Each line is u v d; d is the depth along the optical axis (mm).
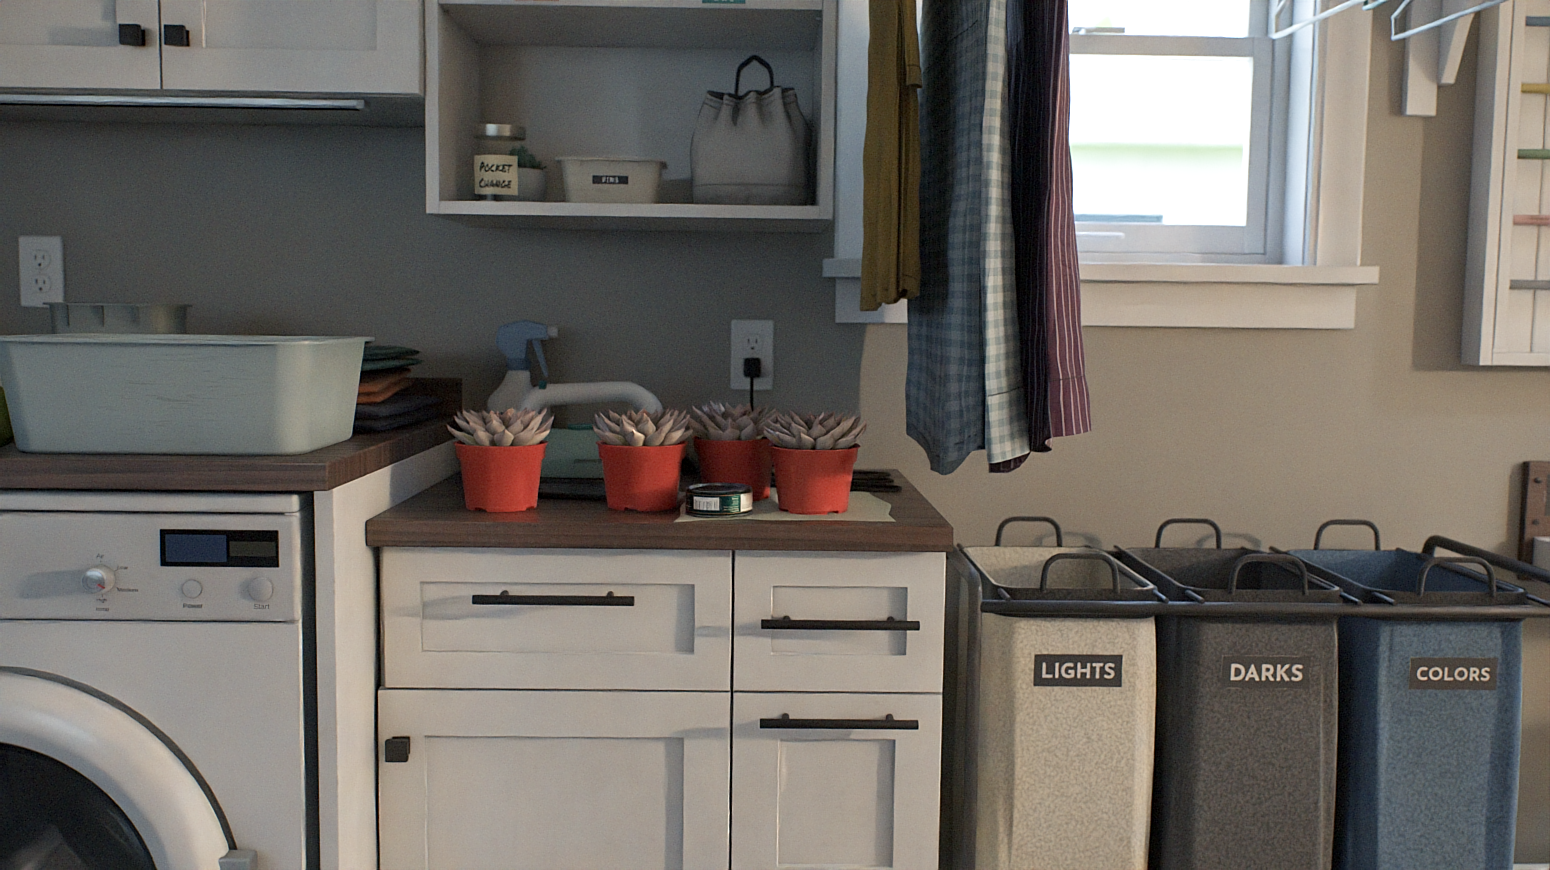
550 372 2248
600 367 2248
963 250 1690
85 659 1525
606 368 2249
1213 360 2263
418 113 2063
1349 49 2207
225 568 1512
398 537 1639
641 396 2005
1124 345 2258
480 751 1697
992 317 1608
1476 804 1884
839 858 1716
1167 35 2306
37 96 1923
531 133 2202
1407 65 2212
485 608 1682
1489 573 1850
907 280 1702
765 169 1982
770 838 1705
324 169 2213
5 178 2207
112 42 1878
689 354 2249
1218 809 1874
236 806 1542
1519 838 2344
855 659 1686
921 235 2006
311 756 1569
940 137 1866
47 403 1517
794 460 1711
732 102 1997
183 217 2216
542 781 1702
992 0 1563
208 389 1520
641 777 1703
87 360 1509
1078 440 2271
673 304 2241
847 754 1705
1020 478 2275
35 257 2214
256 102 1929
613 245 2231
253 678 1530
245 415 1527
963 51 1702
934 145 1934
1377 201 2244
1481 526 2295
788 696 1689
